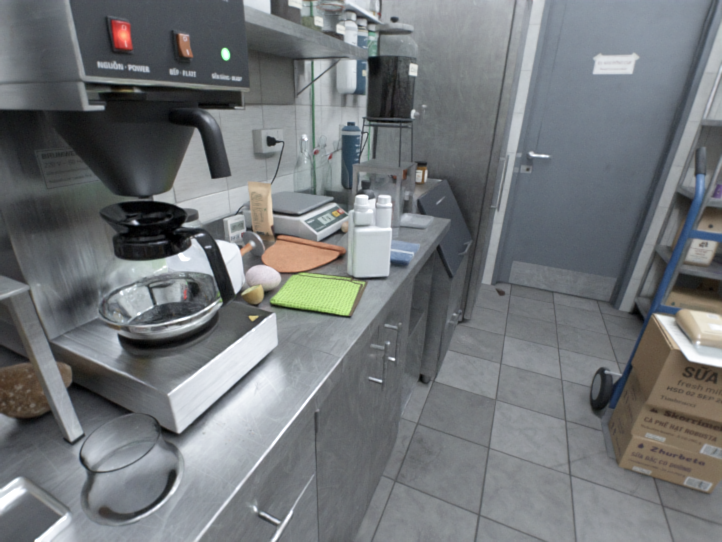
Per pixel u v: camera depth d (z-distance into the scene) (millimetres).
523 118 2402
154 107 372
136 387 440
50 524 347
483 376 1906
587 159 2404
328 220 1182
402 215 1428
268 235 1099
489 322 2397
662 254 2199
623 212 2429
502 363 2010
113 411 486
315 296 780
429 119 1958
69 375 481
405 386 1651
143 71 328
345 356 620
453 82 1844
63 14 269
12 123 416
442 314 1633
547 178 2543
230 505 384
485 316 2466
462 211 2067
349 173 1621
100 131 362
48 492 379
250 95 1161
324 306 740
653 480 1368
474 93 1824
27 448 427
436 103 1914
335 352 620
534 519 1230
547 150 2481
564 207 2566
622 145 2297
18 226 442
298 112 1417
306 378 559
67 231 495
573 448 1502
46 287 484
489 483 1352
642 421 1317
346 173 1624
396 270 941
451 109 1895
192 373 450
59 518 353
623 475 1388
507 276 2915
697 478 1305
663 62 2069
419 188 1724
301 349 625
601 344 2196
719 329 1177
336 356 612
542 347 2155
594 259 2608
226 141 1107
